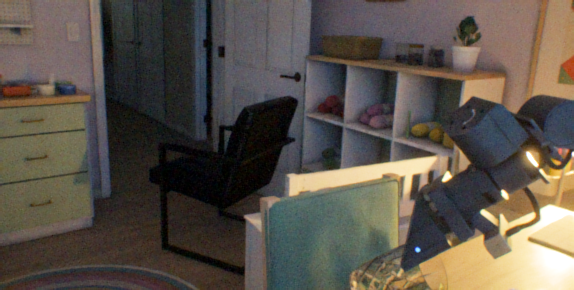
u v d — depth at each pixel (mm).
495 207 2192
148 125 5707
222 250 2700
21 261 2496
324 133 3057
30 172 2579
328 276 1158
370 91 2710
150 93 6023
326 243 1138
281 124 2630
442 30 2466
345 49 2652
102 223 2988
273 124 2530
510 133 539
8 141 2481
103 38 6930
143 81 6183
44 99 2531
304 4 2937
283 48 3145
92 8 3071
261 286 2024
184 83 5144
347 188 1173
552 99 567
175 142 4984
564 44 1981
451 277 1083
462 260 1164
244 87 3530
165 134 5304
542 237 1292
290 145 3220
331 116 2842
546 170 1977
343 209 1156
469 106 571
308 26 2960
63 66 3056
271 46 3235
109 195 3422
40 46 2950
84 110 2698
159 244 2742
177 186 2606
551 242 1264
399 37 2699
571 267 1150
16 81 2912
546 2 2015
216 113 3884
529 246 1253
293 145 3197
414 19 2601
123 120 5925
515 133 540
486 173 575
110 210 3192
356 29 2965
